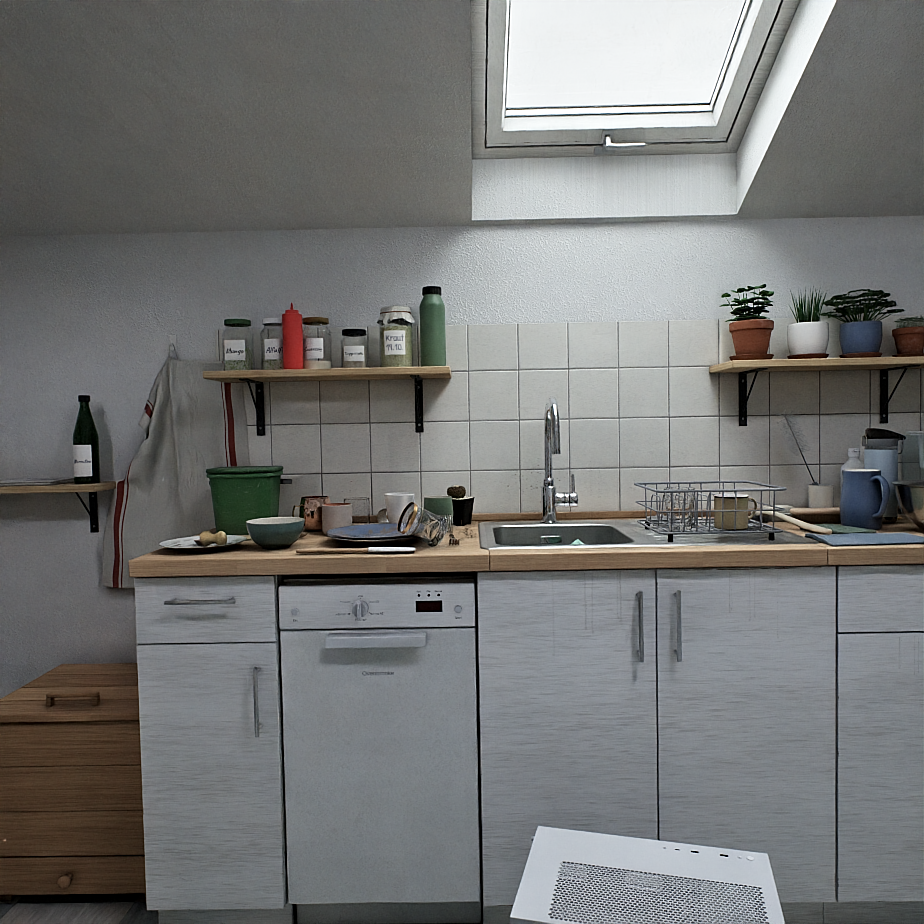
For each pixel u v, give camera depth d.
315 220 2.179
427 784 1.676
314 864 1.686
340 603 1.657
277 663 1.669
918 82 1.766
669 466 2.225
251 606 1.656
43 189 2.050
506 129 2.087
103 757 1.842
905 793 1.657
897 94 1.797
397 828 1.681
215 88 1.757
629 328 2.210
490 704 1.659
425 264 2.215
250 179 2.026
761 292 2.057
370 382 2.225
